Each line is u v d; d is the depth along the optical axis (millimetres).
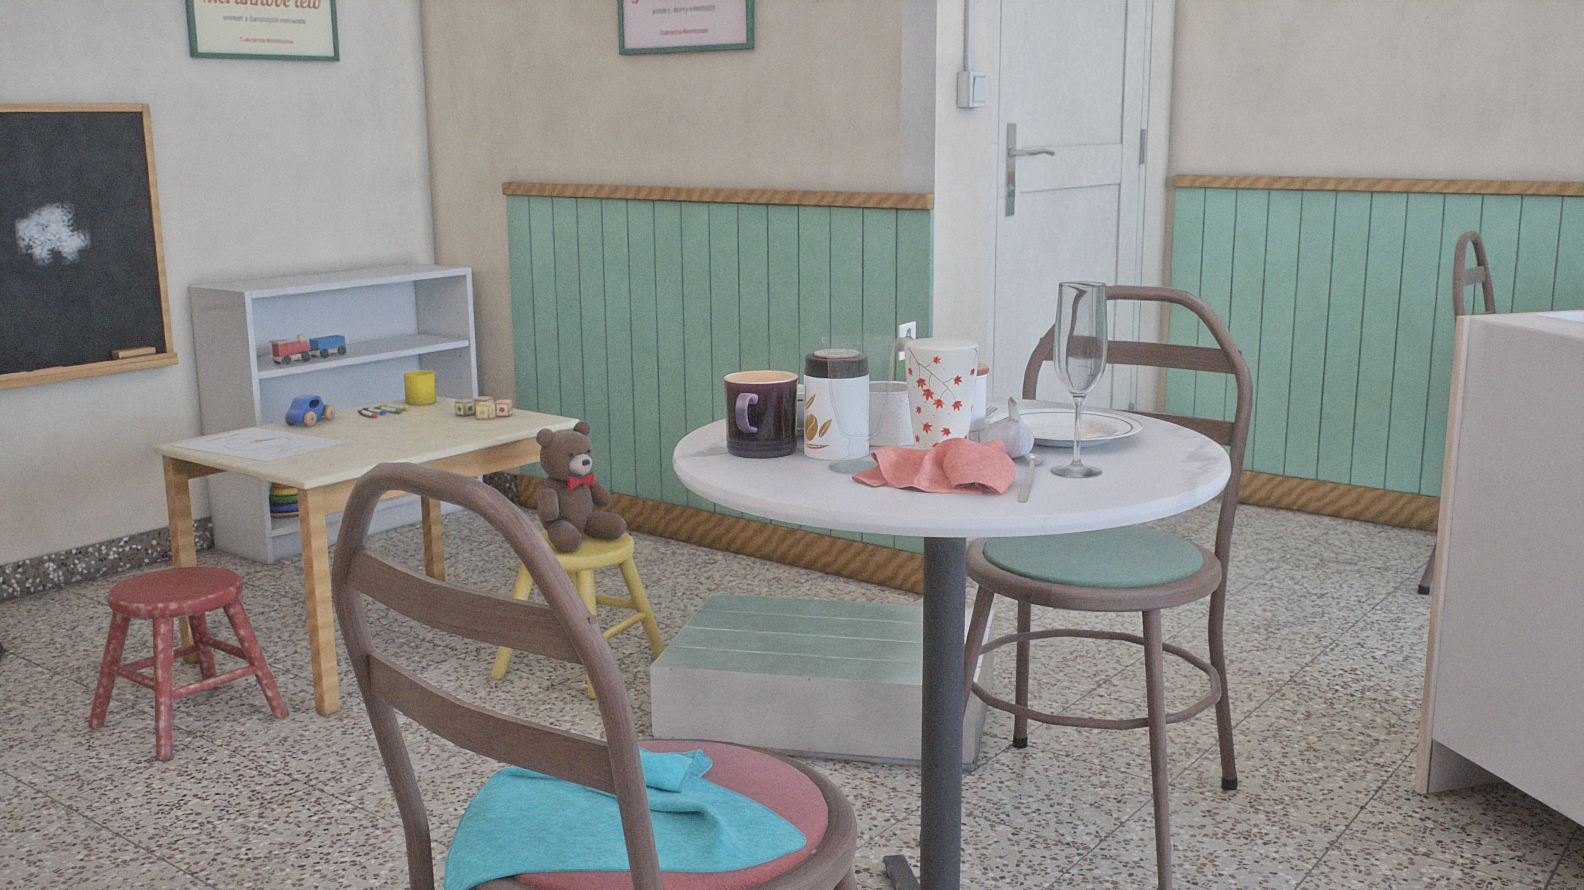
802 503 1561
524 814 1452
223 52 3882
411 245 4453
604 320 4109
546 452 3006
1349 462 4210
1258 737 2758
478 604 1192
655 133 3889
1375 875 2254
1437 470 4066
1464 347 2355
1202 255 4374
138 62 3714
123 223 3722
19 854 2355
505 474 4494
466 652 3240
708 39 3713
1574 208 3747
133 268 3757
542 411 4331
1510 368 2270
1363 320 4117
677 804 1429
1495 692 2347
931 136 3379
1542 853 2315
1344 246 4113
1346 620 3390
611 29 3920
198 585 2817
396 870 2296
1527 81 3773
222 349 3849
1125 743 2737
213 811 2498
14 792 2574
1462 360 2359
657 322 3987
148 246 3782
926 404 1726
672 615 3467
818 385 1742
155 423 3872
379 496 1274
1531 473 2242
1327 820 2431
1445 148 3920
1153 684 2175
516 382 4379
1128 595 2152
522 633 1173
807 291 3658
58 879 2276
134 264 3758
